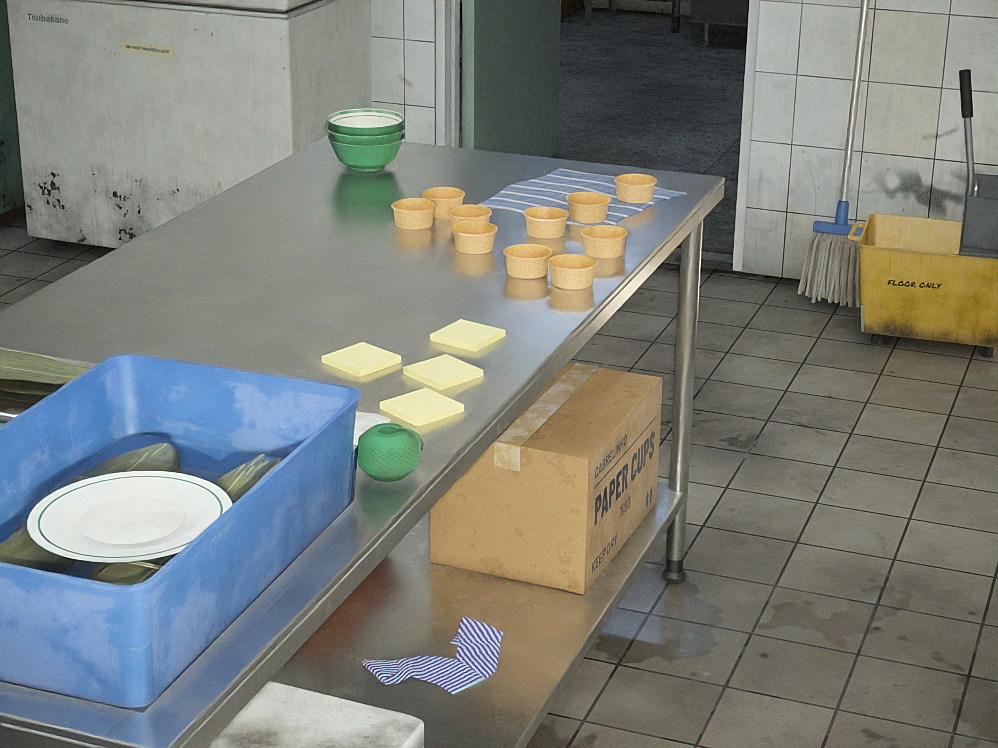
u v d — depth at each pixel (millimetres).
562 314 2653
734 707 3190
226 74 5029
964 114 4549
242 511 1782
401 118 3356
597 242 2883
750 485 4025
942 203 5089
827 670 3308
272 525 1861
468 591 3156
